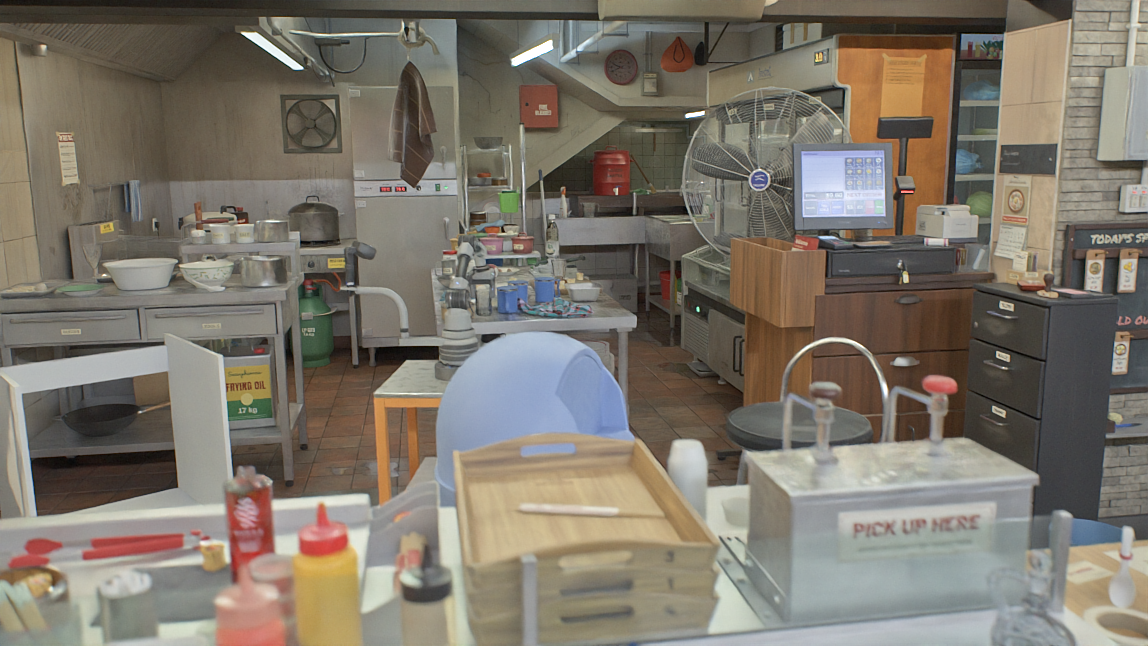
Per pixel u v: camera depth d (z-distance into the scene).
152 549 1.441
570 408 2.009
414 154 4.805
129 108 5.839
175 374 3.388
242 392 4.176
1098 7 3.032
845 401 3.469
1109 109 3.060
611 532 1.311
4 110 4.093
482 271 3.600
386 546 1.430
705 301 6.060
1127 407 3.328
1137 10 3.029
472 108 7.785
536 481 1.520
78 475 4.338
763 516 1.274
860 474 1.230
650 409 5.334
